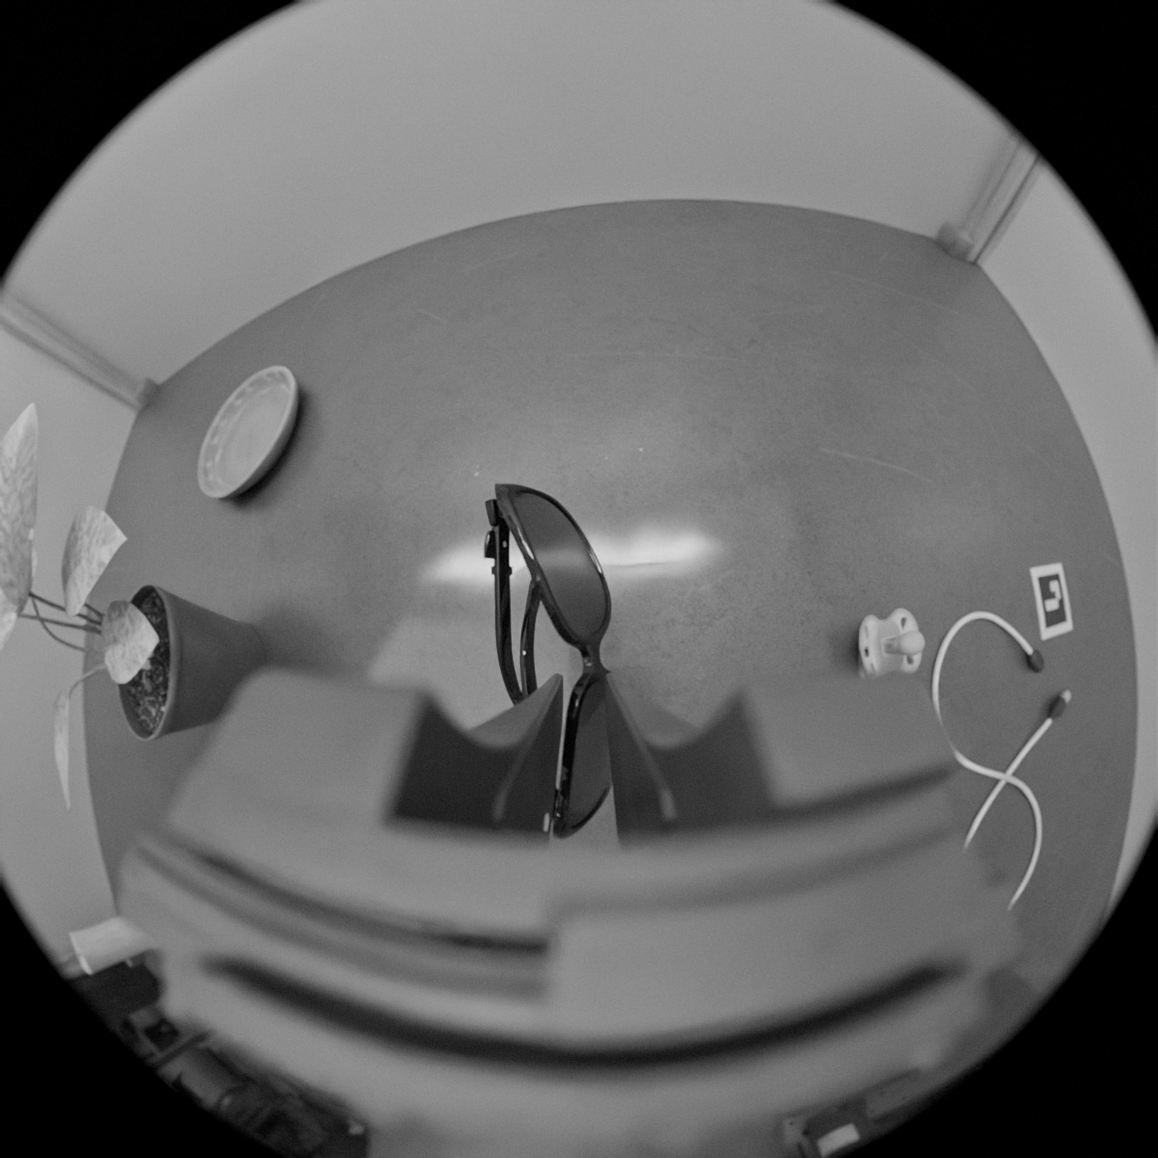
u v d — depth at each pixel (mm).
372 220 329
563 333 302
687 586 245
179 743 286
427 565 275
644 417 273
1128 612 150
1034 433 213
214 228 251
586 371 290
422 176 286
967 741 185
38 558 279
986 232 205
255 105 130
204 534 331
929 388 243
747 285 290
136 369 400
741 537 245
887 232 289
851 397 253
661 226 324
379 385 323
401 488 292
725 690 228
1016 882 138
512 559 266
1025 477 209
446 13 101
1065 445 201
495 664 253
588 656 135
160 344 381
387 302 355
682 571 247
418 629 266
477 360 309
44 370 233
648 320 293
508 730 74
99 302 241
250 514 321
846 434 247
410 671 261
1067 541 188
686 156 273
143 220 180
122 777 296
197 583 319
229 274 328
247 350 399
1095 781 131
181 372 446
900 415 243
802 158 242
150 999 692
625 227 330
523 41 143
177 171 152
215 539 325
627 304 301
